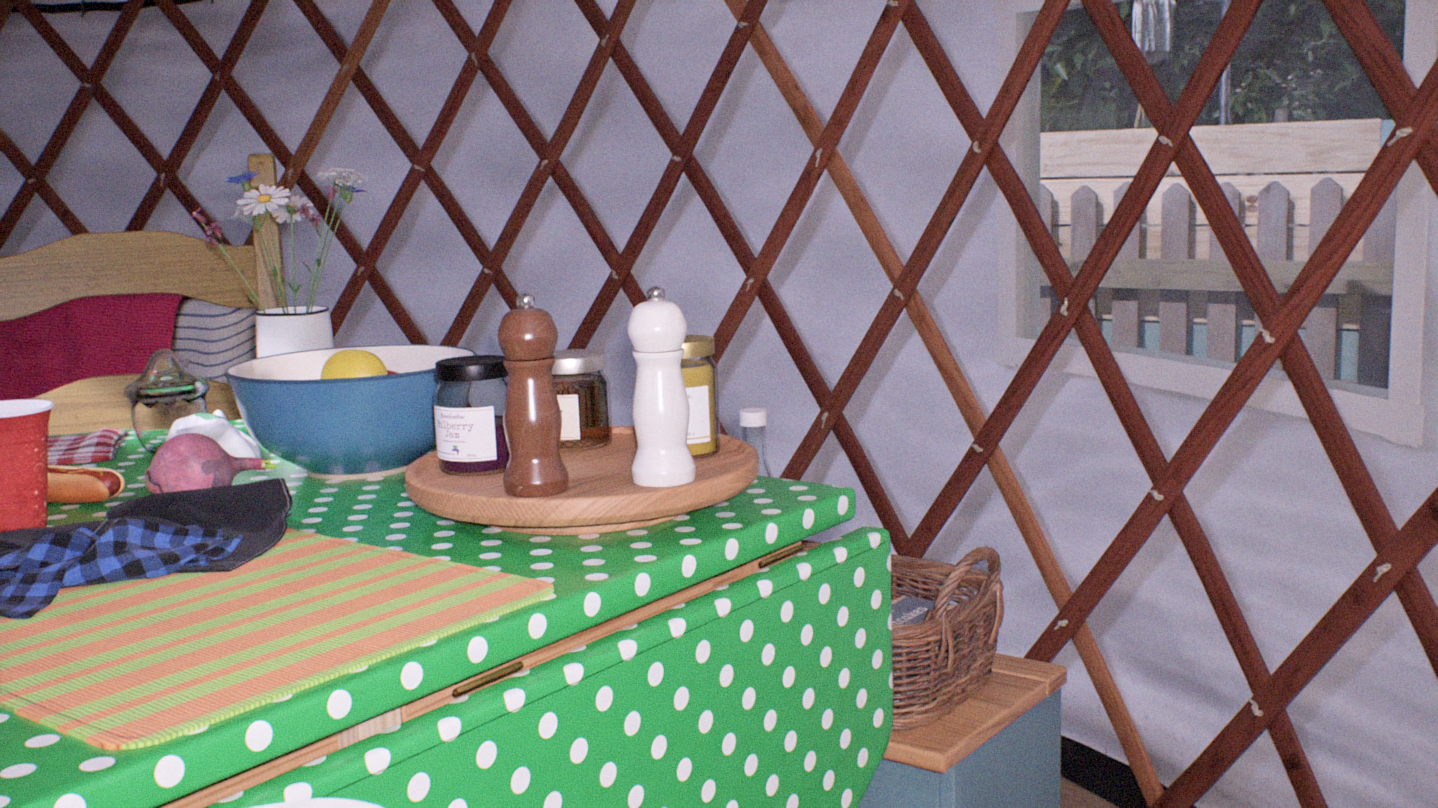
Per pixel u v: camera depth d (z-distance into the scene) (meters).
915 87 2.510
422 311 3.625
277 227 2.046
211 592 1.045
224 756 0.792
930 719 1.517
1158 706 2.155
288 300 3.827
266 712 0.816
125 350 2.675
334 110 3.595
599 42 3.086
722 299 3.010
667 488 1.140
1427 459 1.665
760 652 1.143
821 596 1.210
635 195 3.164
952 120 2.442
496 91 3.325
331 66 3.645
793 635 1.180
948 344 2.529
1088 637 2.250
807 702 1.205
